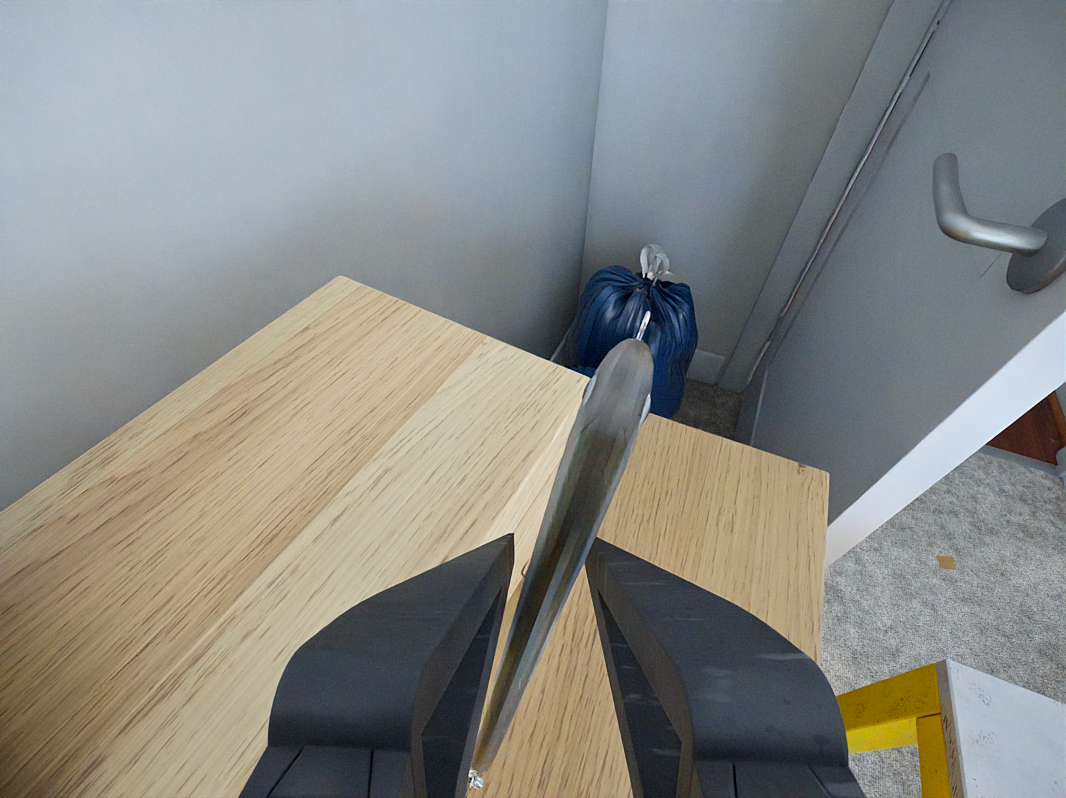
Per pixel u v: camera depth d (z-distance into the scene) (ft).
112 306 1.067
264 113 1.249
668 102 3.455
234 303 1.344
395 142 1.738
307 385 0.914
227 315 1.336
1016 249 1.056
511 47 2.260
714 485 1.213
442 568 0.343
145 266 1.103
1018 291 1.083
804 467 1.247
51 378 1.005
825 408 2.261
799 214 3.565
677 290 3.782
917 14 2.616
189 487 0.769
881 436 1.531
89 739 0.552
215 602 0.652
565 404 0.881
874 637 3.458
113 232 1.024
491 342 0.992
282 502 0.751
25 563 0.688
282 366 0.948
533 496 0.855
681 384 4.046
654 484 1.215
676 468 1.246
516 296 3.362
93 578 0.674
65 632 0.627
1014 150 1.350
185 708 0.572
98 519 0.733
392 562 0.688
